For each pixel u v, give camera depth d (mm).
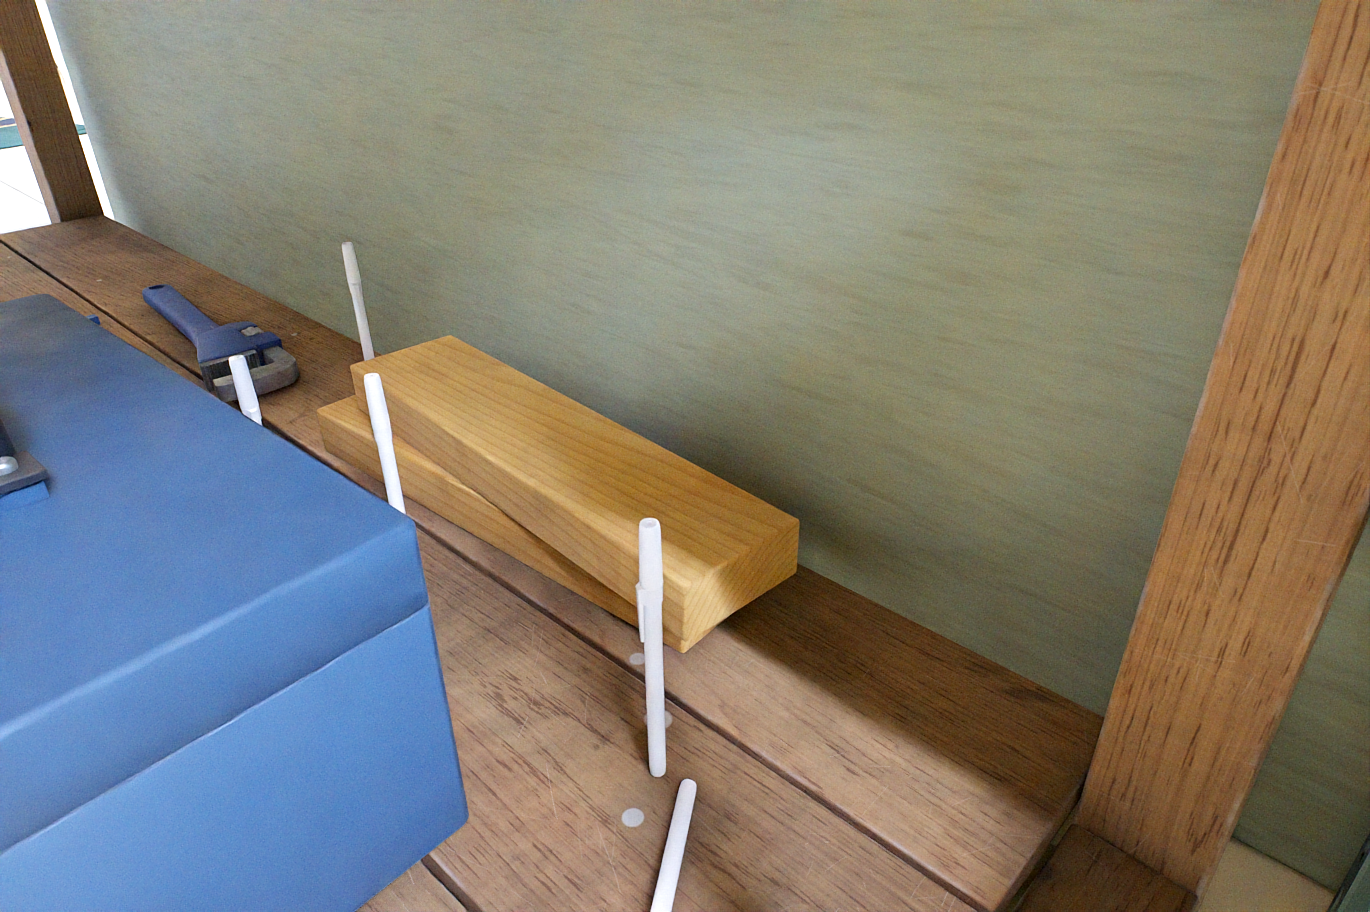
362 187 893
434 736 392
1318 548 328
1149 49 390
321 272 1026
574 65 631
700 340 646
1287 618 345
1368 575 407
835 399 581
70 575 319
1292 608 342
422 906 394
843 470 599
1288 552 336
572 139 660
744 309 606
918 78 465
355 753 361
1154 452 453
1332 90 278
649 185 624
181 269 1149
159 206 1310
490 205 758
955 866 408
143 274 1133
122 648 286
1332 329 301
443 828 416
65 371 469
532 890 400
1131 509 472
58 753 271
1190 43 379
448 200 798
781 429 624
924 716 486
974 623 571
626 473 560
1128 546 481
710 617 487
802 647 534
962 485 539
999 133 447
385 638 354
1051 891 419
